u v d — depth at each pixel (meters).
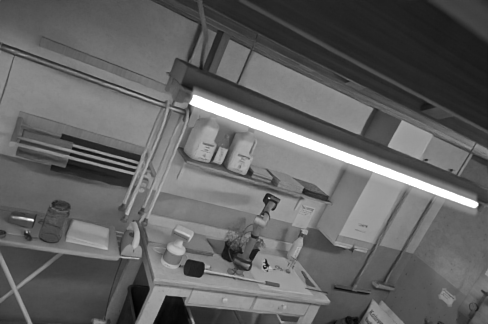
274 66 2.699
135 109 2.470
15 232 2.103
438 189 1.380
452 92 0.771
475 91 0.792
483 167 3.676
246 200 3.042
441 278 3.735
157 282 2.260
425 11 0.677
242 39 1.834
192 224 2.911
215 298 2.507
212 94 0.939
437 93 0.758
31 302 2.716
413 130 3.018
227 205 2.995
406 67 0.708
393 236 3.831
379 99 1.743
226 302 2.554
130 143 2.529
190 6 1.311
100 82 1.740
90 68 2.291
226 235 2.794
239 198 3.011
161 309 2.961
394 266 3.932
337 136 1.124
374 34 0.658
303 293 2.807
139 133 2.536
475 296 3.430
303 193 2.923
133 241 2.335
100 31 2.238
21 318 2.734
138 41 2.328
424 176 1.317
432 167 1.322
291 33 1.039
